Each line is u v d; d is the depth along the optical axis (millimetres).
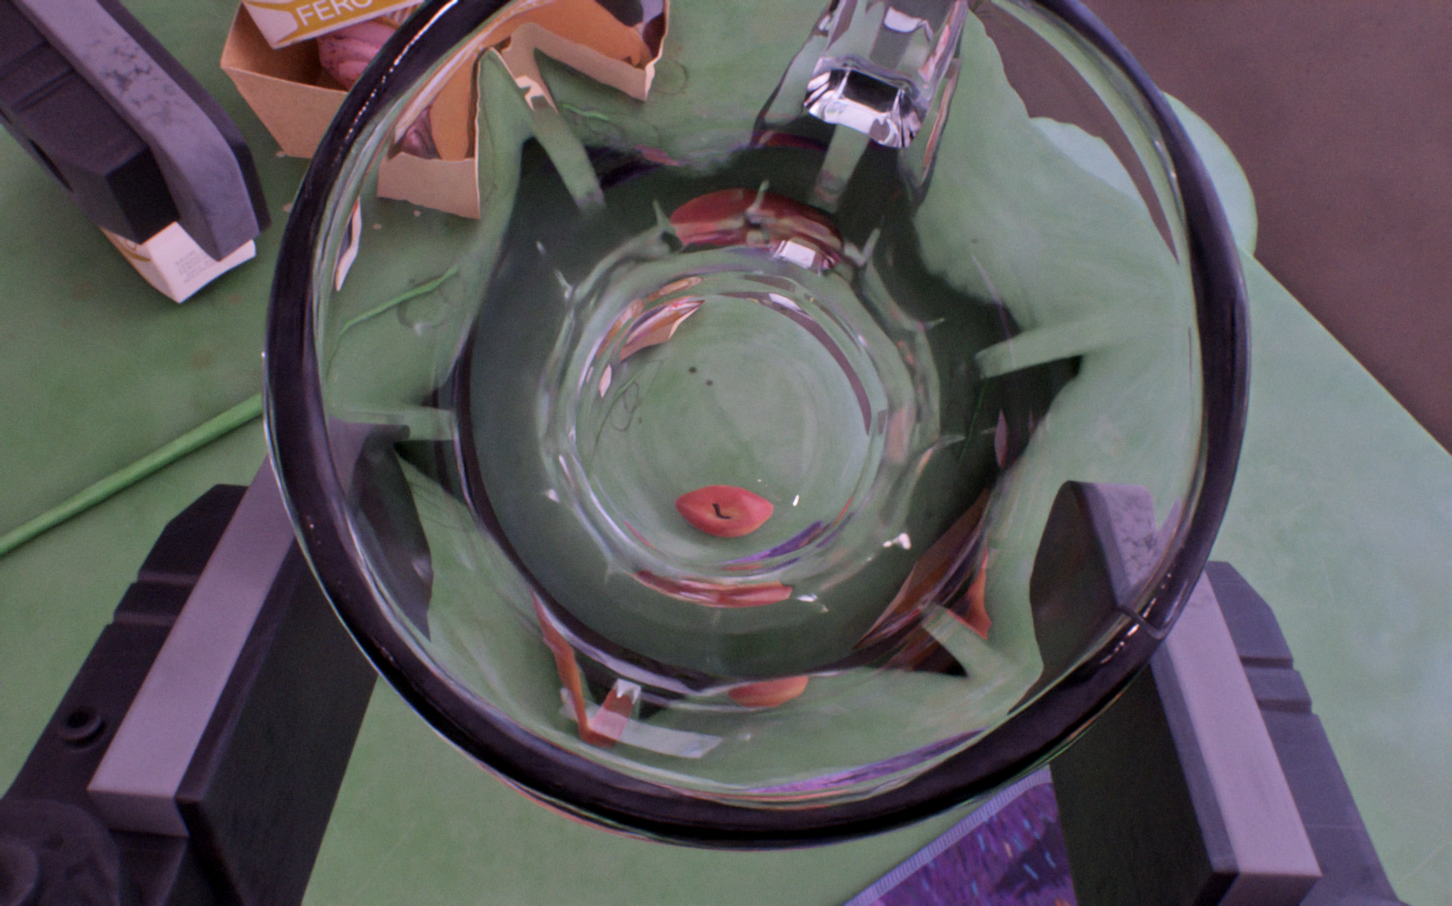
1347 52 1219
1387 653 436
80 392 450
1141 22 1447
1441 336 1289
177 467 438
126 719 67
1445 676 433
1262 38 1304
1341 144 1282
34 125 103
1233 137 1412
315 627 81
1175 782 71
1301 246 1402
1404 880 395
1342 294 1383
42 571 414
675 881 380
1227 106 1396
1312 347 504
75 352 458
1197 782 69
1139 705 78
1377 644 438
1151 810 74
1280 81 1312
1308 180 1346
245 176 109
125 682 74
